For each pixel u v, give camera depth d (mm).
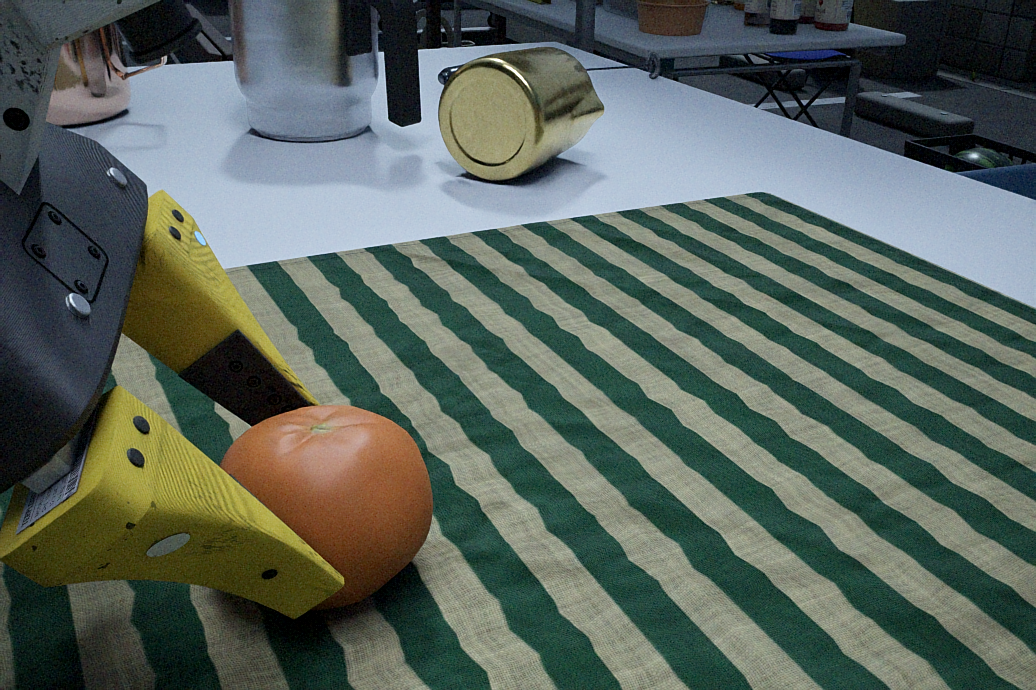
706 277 544
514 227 609
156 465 218
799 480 367
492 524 339
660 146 792
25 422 201
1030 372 451
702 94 970
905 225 634
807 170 741
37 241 219
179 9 217
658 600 307
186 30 219
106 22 203
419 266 548
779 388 431
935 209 665
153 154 735
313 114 763
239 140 776
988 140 3412
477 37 6362
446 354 453
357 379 429
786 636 294
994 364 458
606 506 350
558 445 385
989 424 408
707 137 821
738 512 349
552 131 670
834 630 297
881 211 658
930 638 294
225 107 873
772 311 505
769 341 474
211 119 834
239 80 768
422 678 275
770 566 323
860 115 4665
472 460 374
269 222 609
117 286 237
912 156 3393
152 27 214
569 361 450
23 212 221
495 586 310
